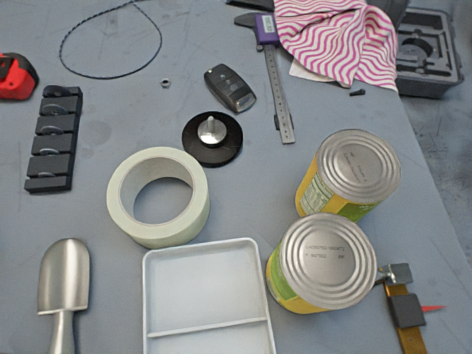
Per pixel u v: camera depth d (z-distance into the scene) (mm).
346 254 247
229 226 361
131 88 447
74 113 414
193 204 317
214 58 473
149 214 367
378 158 286
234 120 410
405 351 303
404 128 421
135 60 470
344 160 285
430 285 335
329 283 238
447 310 325
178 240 328
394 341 312
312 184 303
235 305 322
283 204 373
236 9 520
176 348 305
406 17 1629
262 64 469
